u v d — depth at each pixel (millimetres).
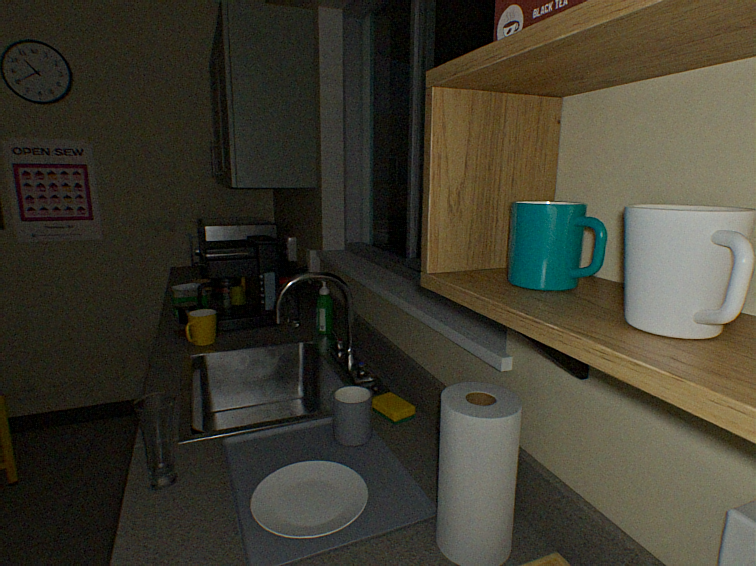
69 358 2697
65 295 2627
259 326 1677
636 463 567
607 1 324
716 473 478
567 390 667
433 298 1150
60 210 2538
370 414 945
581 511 631
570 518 651
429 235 597
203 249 1577
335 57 1758
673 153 497
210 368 1436
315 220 1965
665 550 539
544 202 568
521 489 750
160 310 2828
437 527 693
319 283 1941
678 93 487
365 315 1457
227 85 1706
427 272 607
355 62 1754
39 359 2642
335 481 819
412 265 1343
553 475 696
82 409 2772
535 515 722
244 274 1618
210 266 1566
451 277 587
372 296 1386
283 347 1512
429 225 594
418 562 661
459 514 641
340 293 1696
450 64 519
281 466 874
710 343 357
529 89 578
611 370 343
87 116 2502
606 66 457
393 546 689
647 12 309
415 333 1126
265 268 1645
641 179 534
